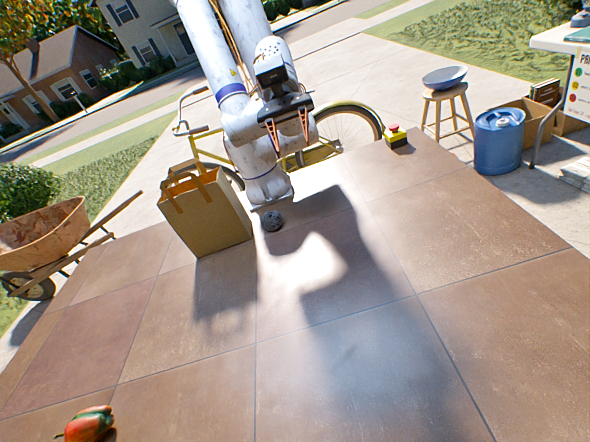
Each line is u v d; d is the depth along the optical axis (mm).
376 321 660
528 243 676
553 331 529
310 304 757
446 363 550
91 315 1048
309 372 626
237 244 1068
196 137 1989
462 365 538
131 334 903
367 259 805
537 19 3684
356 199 1026
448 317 612
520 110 1764
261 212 1177
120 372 804
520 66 2963
